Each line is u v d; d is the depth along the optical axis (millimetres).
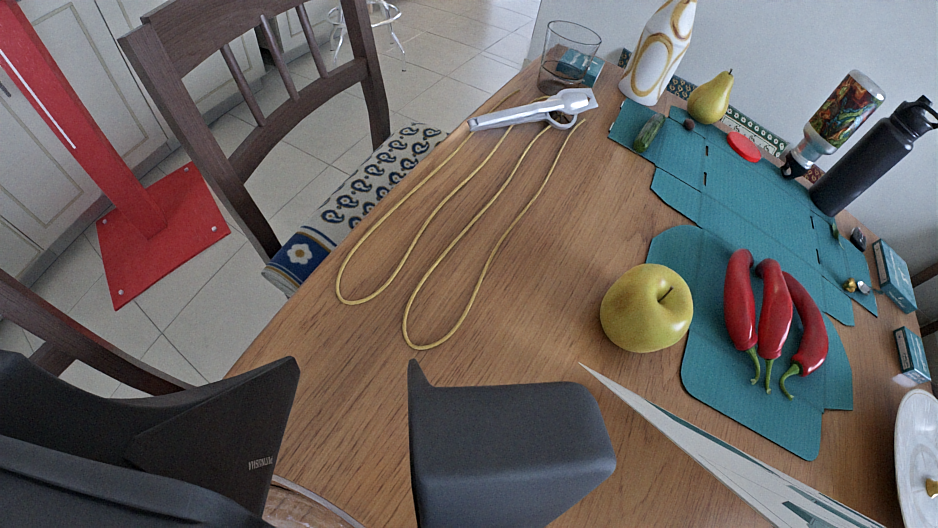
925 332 1311
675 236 380
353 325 287
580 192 398
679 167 452
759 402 285
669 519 229
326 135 1470
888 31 774
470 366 281
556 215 374
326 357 270
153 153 1243
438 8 2370
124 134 1024
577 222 373
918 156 965
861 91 318
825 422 280
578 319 314
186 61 334
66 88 592
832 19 894
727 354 309
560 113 478
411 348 283
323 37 1880
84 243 1046
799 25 998
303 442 234
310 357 268
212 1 329
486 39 2137
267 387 109
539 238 355
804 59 1079
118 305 943
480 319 303
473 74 1860
